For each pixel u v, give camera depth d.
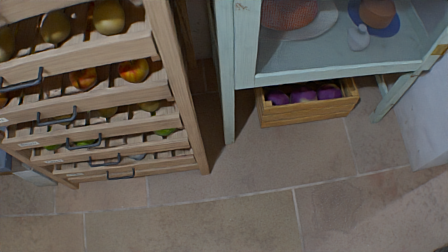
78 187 1.396
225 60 0.868
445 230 1.253
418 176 1.360
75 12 0.647
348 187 1.362
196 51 1.562
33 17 0.653
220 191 1.382
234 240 1.303
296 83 1.455
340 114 1.430
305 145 1.442
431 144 1.191
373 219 1.303
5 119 0.718
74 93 0.763
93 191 1.397
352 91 1.298
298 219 1.326
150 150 1.045
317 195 1.357
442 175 1.353
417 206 1.308
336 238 1.284
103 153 1.018
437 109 1.121
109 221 1.346
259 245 1.291
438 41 0.831
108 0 0.582
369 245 1.262
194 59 1.531
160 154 1.230
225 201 1.365
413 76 1.067
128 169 1.198
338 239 1.281
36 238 1.316
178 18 1.264
